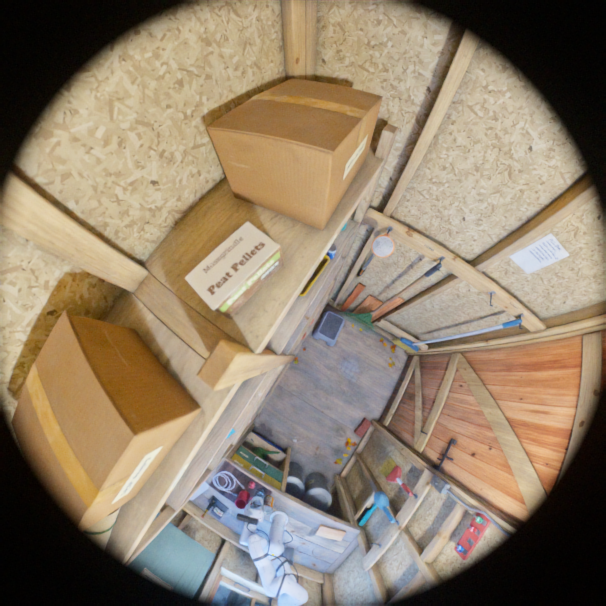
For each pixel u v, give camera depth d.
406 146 0.523
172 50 0.172
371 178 0.475
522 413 0.559
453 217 0.632
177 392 0.280
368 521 0.938
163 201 0.364
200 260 0.393
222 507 0.918
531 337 0.673
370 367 2.037
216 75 0.270
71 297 0.262
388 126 0.436
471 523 0.390
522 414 0.557
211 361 0.240
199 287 0.296
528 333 0.686
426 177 0.574
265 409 1.904
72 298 0.265
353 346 2.116
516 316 0.682
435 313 1.257
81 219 0.227
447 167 0.496
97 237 0.256
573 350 0.433
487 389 0.846
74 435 0.138
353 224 0.808
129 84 0.165
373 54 0.321
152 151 0.278
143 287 0.374
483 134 0.343
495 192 0.448
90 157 0.189
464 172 0.472
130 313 0.354
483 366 0.972
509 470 0.453
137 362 0.259
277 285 0.371
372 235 0.922
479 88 0.254
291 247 0.399
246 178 0.363
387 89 0.395
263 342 0.342
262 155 0.291
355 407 1.901
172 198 0.380
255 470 1.134
